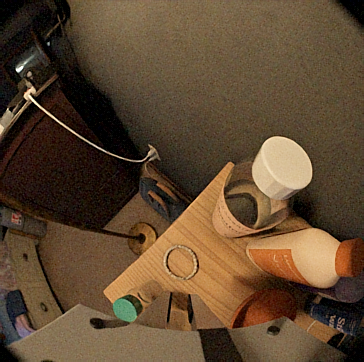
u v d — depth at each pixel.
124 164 1.314
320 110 0.098
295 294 0.160
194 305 0.084
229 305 0.181
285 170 0.064
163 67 0.234
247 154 0.269
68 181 0.590
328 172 0.136
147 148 0.871
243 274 0.204
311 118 0.115
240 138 0.251
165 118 0.409
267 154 0.069
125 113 0.656
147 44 0.196
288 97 0.123
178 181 0.911
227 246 0.231
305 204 0.218
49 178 0.485
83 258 0.950
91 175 0.698
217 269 0.216
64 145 0.475
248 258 0.215
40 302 0.502
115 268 0.901
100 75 0.479
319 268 0.061
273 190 0.071
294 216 0.230
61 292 0.791
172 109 0.344
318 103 0.094
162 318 0.063
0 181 0.251
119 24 0.166
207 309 0.078
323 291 0.079
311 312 0.110
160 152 0.725
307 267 0.071
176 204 0.810
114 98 0.596
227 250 0.228
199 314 0.071
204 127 0.310
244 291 0.189
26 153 0.332
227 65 0.150
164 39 0.166
